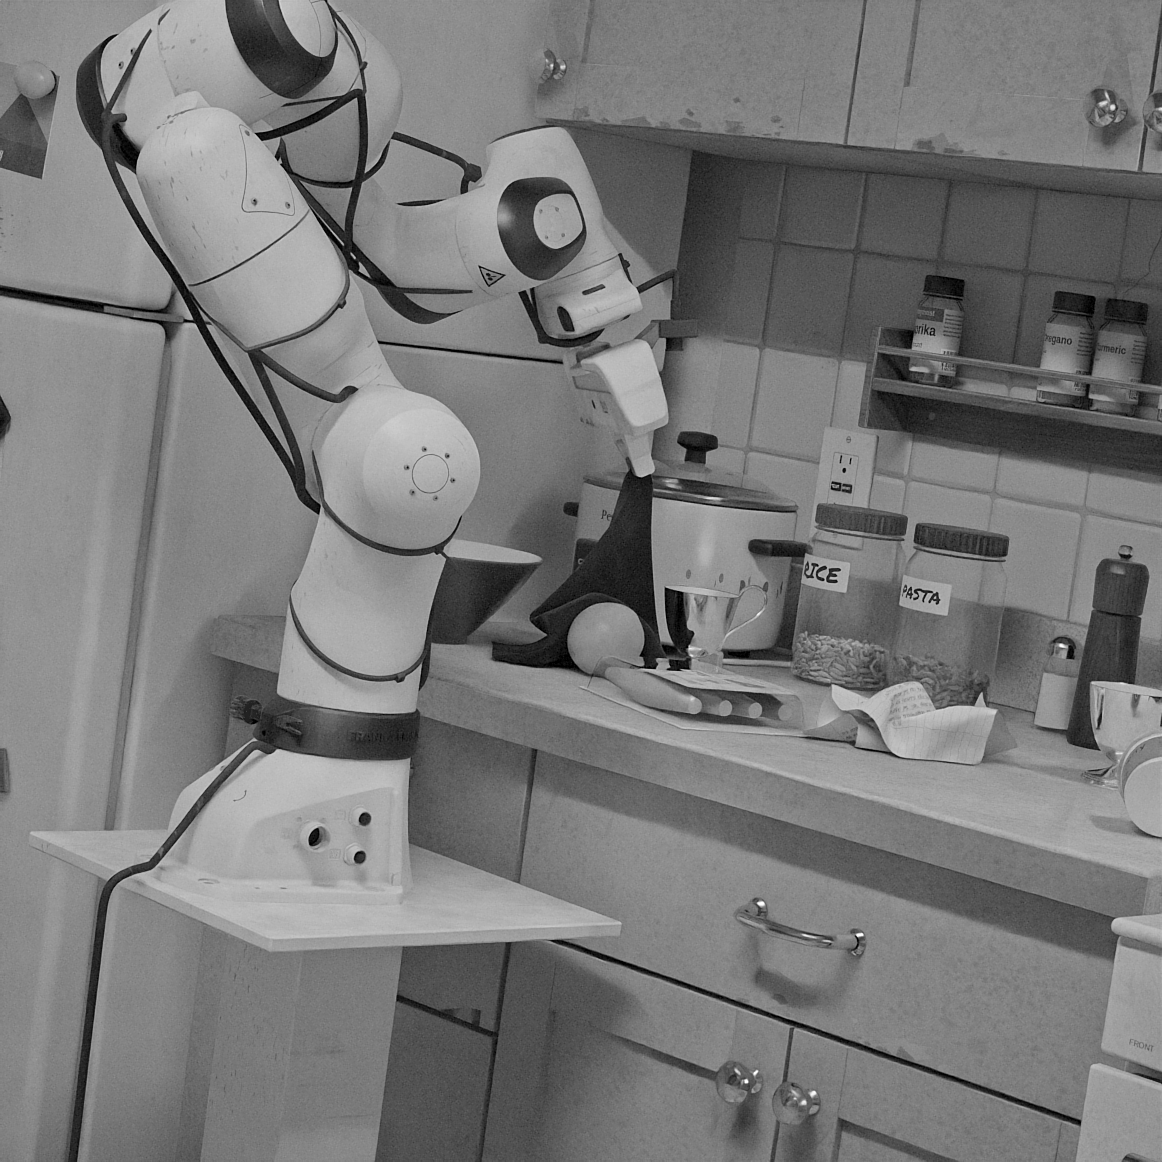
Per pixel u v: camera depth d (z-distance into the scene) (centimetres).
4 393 284.2
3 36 286.2
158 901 231.2
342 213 262.8
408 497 229.4
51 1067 279.2
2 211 285.4
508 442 307.7
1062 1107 218.7
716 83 283.4
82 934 279.3
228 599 285.3
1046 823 226.1
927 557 282.0
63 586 276.9
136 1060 286.2
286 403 238.9
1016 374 297.9
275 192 230.7
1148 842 223.7
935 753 250.3
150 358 274.5
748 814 240.2
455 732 263.4
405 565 235.0
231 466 283.0
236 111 234.2
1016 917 222.1
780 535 299.3
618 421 273.1
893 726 251.2
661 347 321.2
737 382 322.9
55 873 276.9
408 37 289.9
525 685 262.2
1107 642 271.6
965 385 302.2
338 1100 242.2
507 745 259.0
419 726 266.6
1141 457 286.3
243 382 282.5
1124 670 271.8
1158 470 285.0
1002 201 299.7
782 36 279.0
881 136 269.6
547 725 251.6
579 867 252.7
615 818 250.0
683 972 244.4
